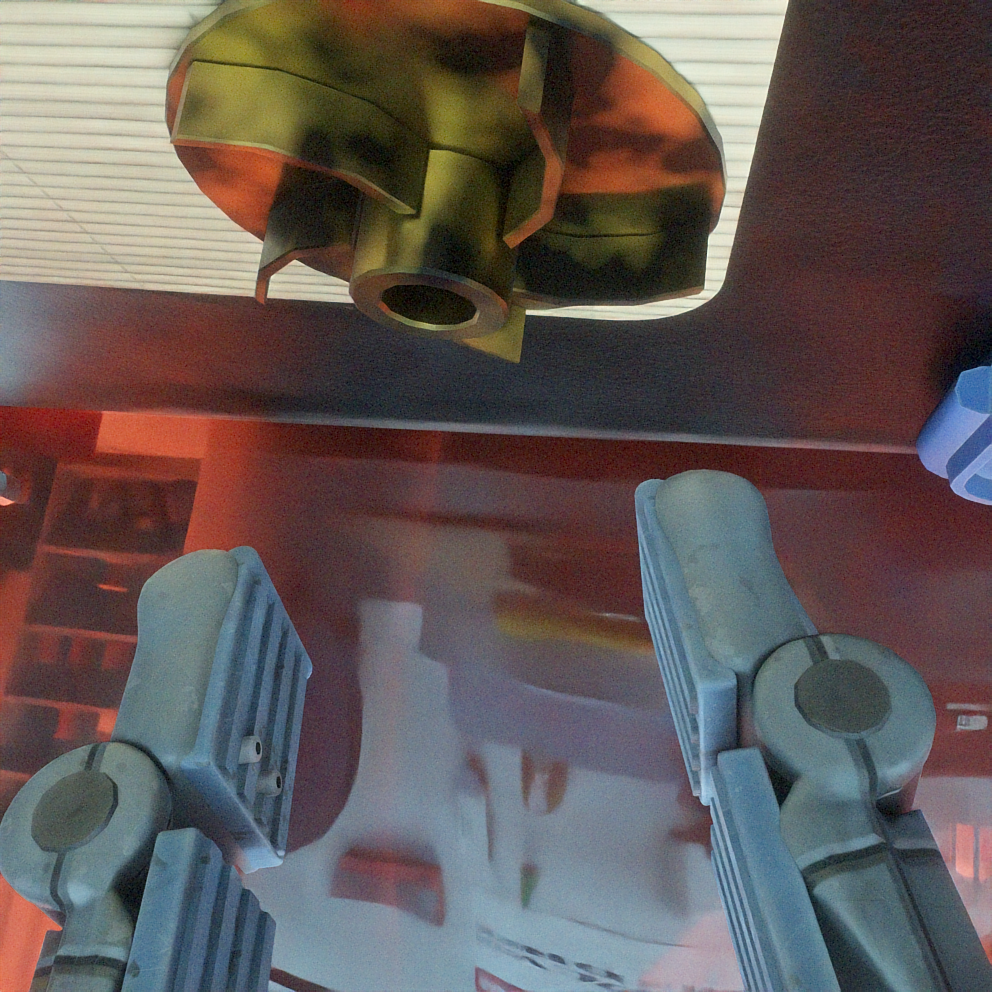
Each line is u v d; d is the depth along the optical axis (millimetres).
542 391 308
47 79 171
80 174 202
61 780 87
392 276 166
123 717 94
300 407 357
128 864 82
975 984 70
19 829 85
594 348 269
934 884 76
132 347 316
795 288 221
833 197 184
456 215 166
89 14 153
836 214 190
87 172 201
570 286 190
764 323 241
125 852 82
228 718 93
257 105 152
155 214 215
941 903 75
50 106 179
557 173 147
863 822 76
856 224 192
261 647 106
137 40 158
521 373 295
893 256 202
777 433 319
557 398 313
